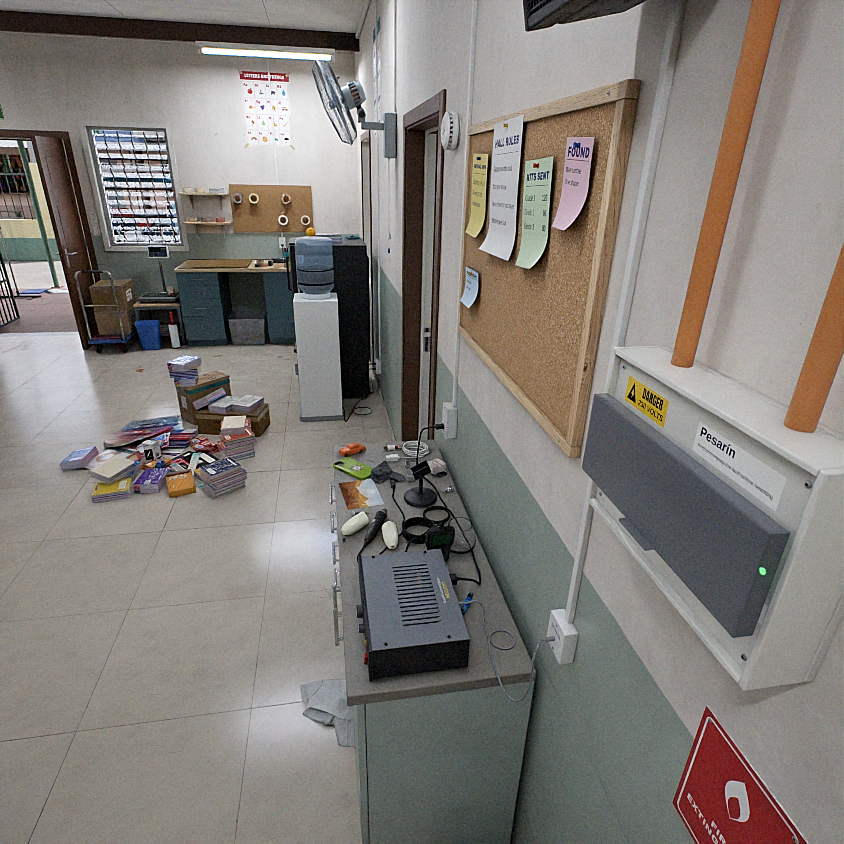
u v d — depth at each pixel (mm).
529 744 1375
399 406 3581
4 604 2478
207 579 2656
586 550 1004
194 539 2940
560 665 1152
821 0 488
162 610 2464
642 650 834
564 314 1012
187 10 4471
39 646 2266
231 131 5849
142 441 3977
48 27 4689
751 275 584
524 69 1177
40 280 9417
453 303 1936
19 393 4760
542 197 1062
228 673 2164
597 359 926
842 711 504
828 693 518
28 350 5864
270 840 1628
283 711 2017
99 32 4760
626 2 682
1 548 2838
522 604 1372
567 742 1137
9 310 6776
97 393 4797
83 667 2176
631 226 804
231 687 2106
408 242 2941
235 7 4357
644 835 857
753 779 615
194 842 1619
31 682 2108
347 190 6283
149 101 5618
